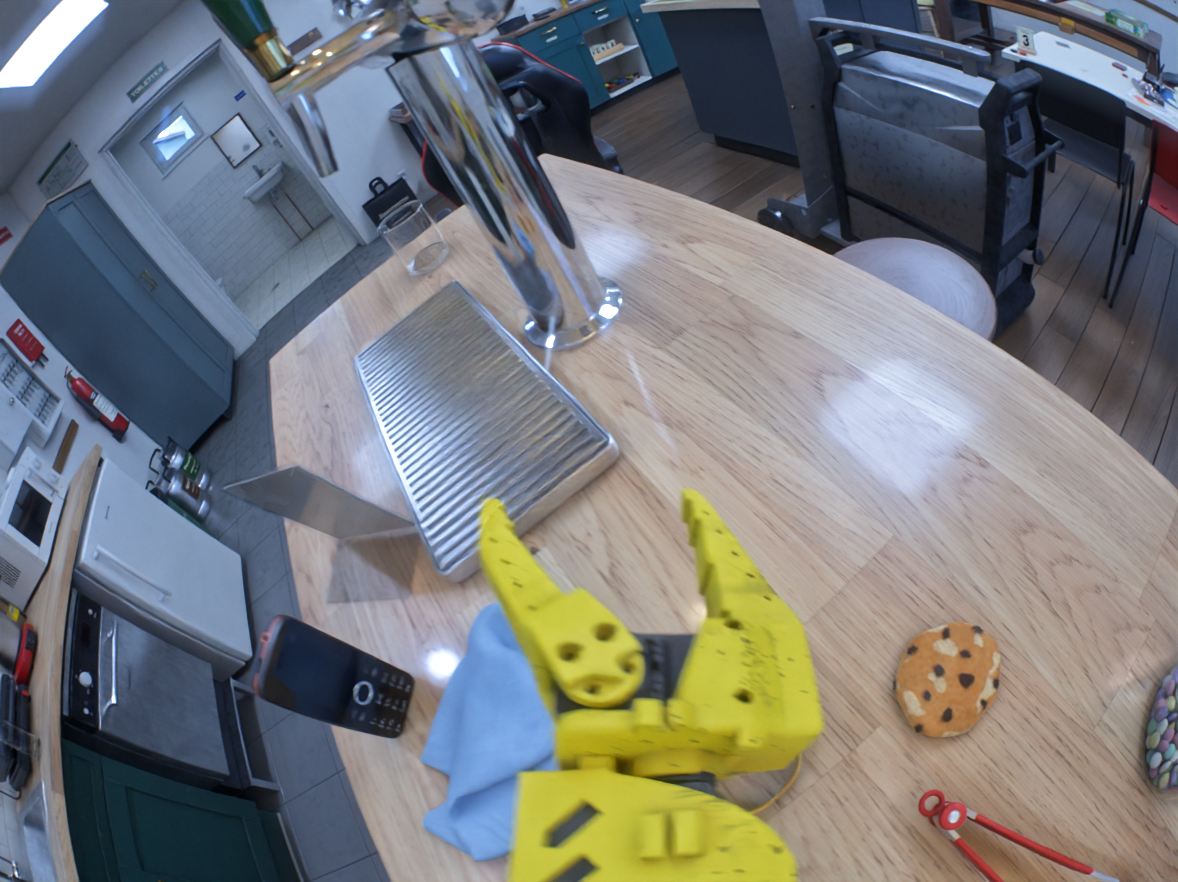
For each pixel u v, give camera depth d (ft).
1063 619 0.708
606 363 1.615
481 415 1.565
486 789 0.961
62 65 3.774
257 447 8.617
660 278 1.763
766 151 7.703
